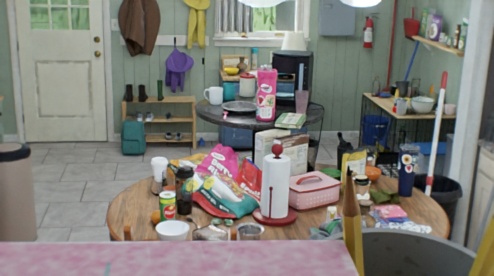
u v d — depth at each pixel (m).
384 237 0.327
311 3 6.338
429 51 6.011
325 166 3.675
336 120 6.734
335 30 6.341
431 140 5.987
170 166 3.455
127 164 5.825
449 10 5.581
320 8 6.300
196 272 0.216
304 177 3.118
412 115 5.300
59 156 5.989
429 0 5.999
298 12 6.387
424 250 0.322
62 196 5.053
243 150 6.320
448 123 5.296
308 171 3.450
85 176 5.497
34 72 6.176
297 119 3.420
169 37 6.229
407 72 6.225
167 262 0.221
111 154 6.087
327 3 6.249
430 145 5.202
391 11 6.471
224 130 6.166
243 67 6.115
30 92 6.222
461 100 3.831
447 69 5.632
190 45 6.200
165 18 6.189
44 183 5.312
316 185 3.092
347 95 6.670
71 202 4.942
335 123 6.743
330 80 6.597
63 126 6.363
